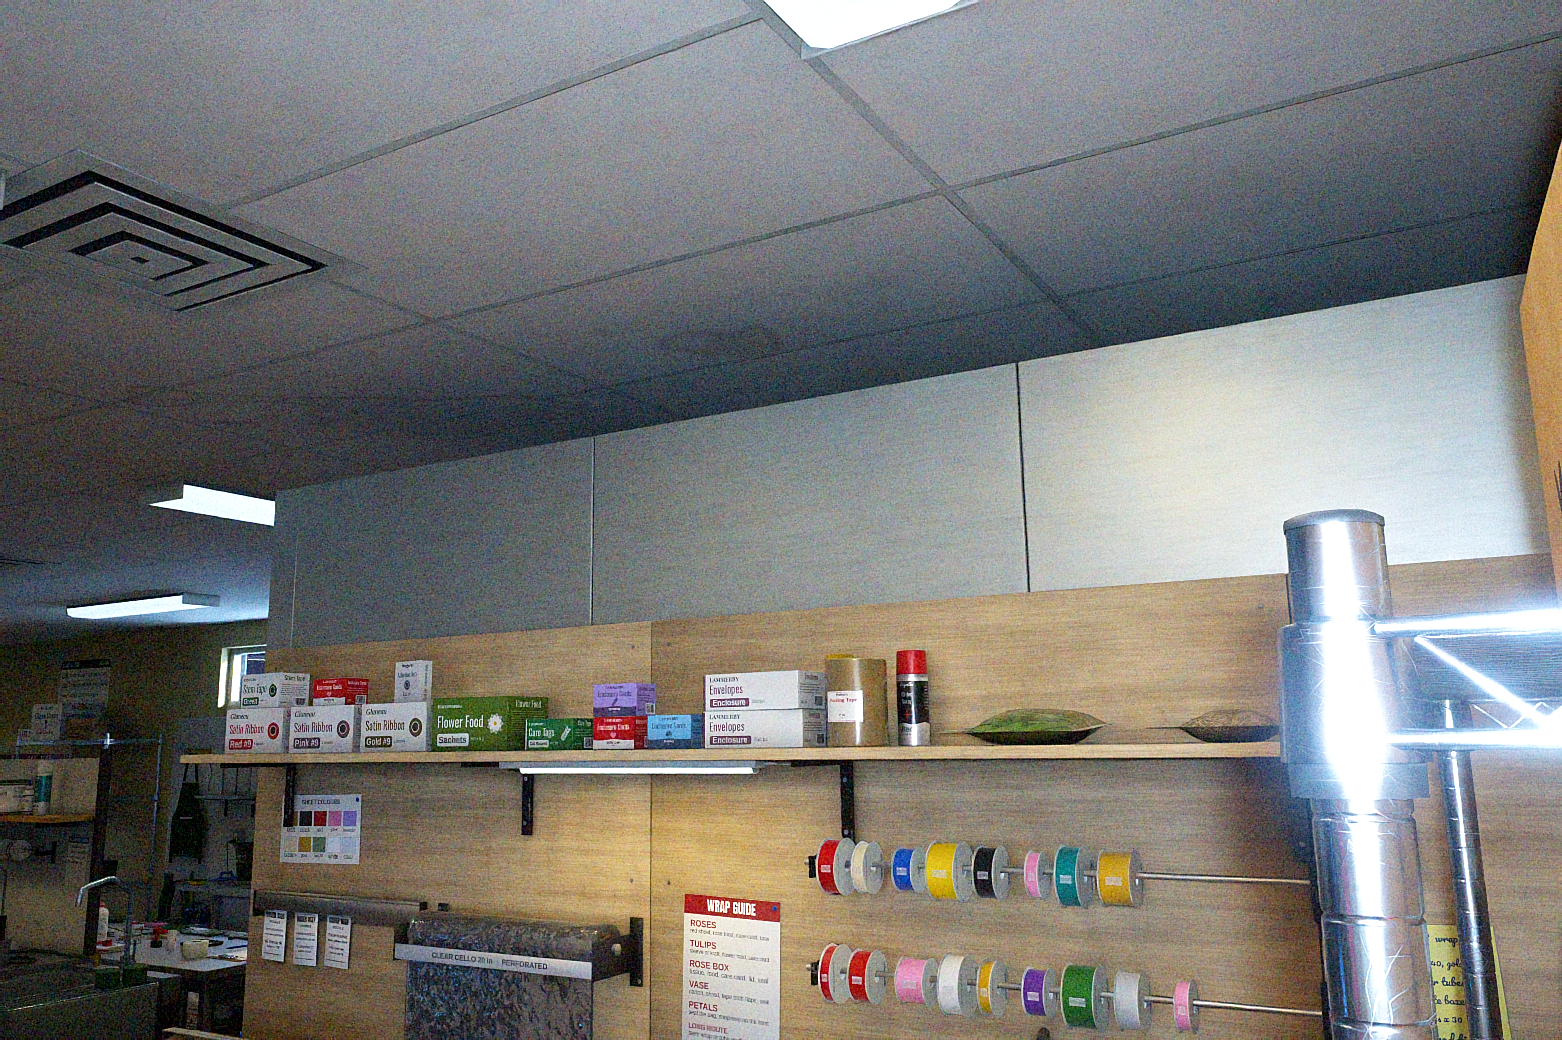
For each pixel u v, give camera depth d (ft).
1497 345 6.014
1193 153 6.458
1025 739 6.146
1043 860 6.396
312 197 6.825
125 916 30.133
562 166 6.502
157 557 19.469
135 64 5.478
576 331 9.102
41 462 12.975
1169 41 5.413
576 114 5.967
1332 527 1.064
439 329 9.015
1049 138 6.274
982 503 7.273
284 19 5.156
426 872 8.928
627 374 10.180
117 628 30.642
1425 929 1.017
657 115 5.988
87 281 7.894
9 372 9.888
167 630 31.024
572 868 8.259
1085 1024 6.083
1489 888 5.592
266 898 9.662
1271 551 6.404
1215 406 6.664
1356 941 1.006
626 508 8.643
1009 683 6.898
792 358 9.817
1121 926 6.390
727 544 8.159
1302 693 1.050
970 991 6.518
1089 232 7.450
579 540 8.819
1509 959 5.513
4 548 18.401
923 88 5.775
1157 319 9.022
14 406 10.861
